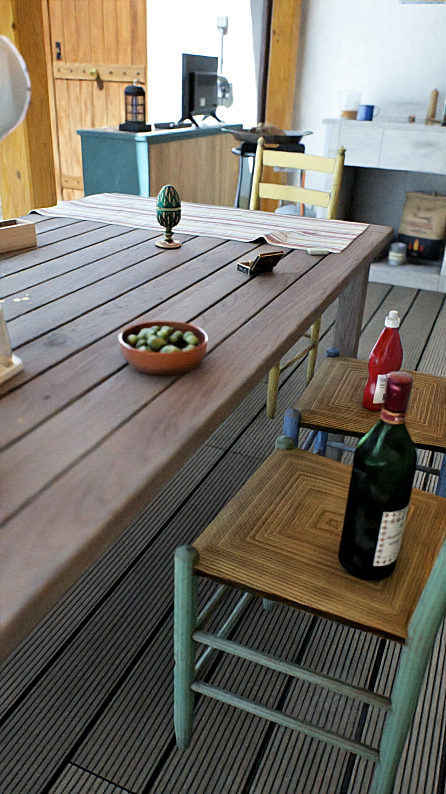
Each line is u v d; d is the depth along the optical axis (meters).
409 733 1.210
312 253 1.423
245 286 1.197
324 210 3.846
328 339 3.016
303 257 1.406
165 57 4.526
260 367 0.875
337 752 1.170
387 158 3.586
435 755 1.172
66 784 1.099
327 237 1.584
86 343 0.918
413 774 1.138
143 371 0.829
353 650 1.380
